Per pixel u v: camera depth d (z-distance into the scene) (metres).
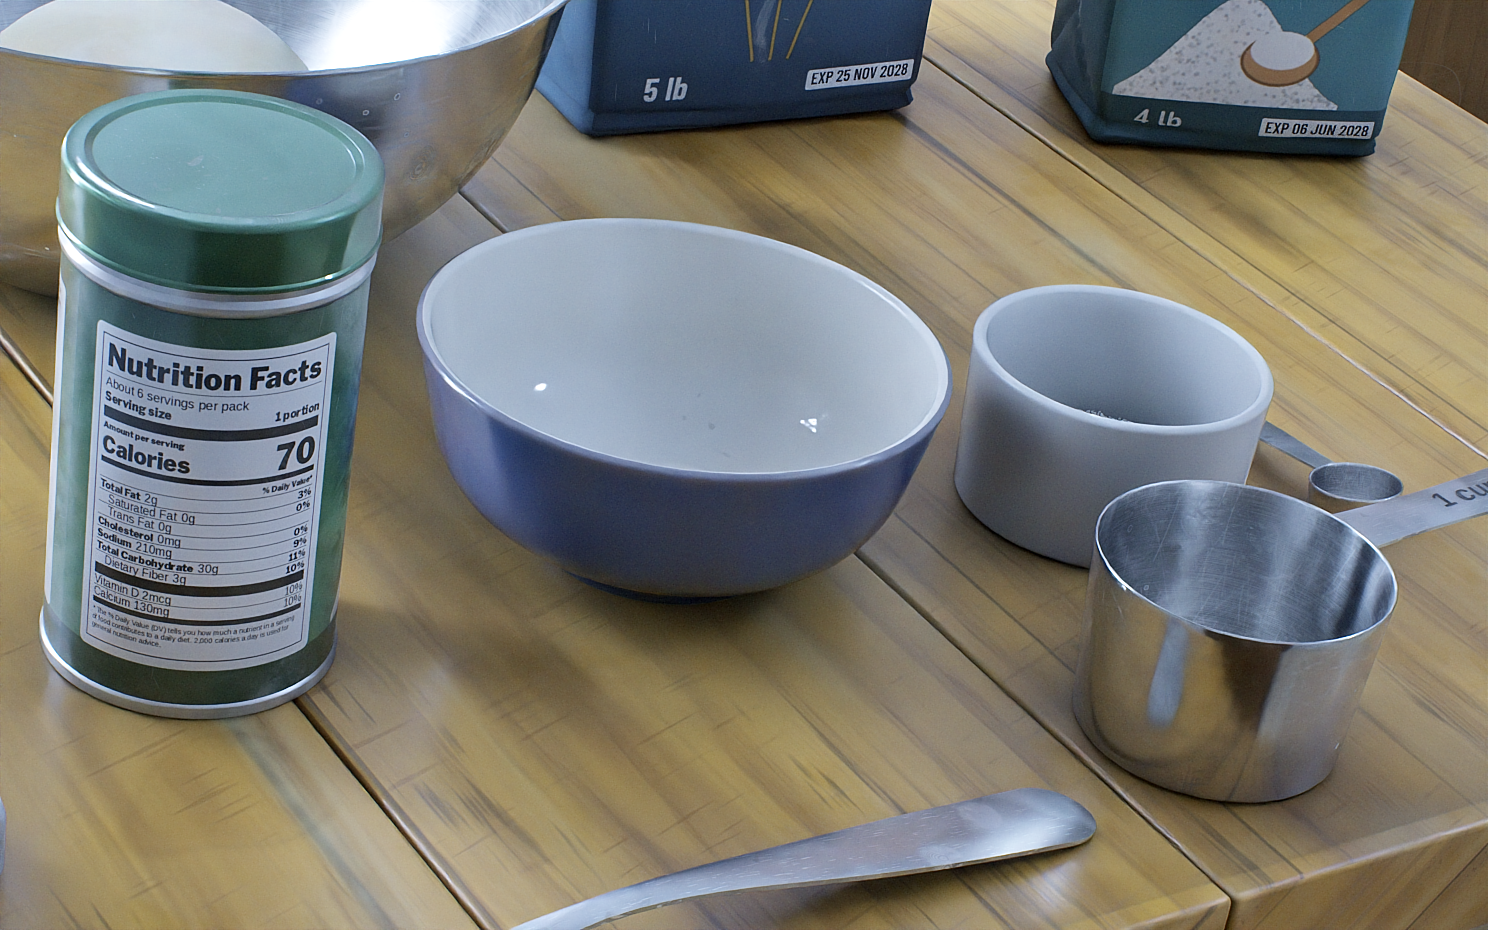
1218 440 0.990
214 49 1.067
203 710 0.876
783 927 0.838
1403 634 1.001
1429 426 1.118
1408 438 1.109
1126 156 1.271
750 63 1.223
